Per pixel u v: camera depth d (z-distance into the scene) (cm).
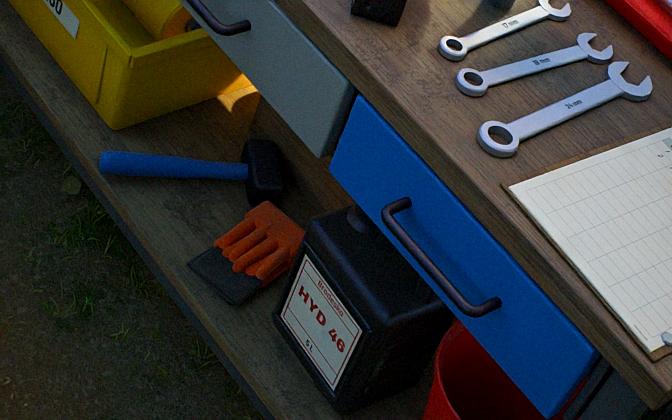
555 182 128.3
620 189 130.5
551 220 124.4
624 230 126.4
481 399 172.4
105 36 184.0
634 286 121.5
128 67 184.5
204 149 197.2
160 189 189.2
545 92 138.7
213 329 175.7
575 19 149.8
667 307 120.8
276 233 185.0
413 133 130.6
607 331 118.1
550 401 126.6
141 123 197.1
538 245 122.4
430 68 135.8
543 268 122.1
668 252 126.1
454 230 130.1
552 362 124.8
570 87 140.6
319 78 139.4
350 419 171.1
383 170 135.8
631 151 135.1
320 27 136.7
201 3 145.7
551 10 148.3
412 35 138.8
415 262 136.2
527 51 142.8
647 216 128.8
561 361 123.8
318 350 169.2
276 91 145.9
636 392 117.5
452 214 129.7
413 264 136.5
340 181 141.8
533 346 126.2
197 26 204.6
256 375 171.7
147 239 182.4
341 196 189.4
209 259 180.7
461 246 130.0
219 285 178.1
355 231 164.6
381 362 163.7
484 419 174.4
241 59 149.2
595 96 139.5
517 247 124.0
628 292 120.7
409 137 131.2
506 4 146.4
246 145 194.3
